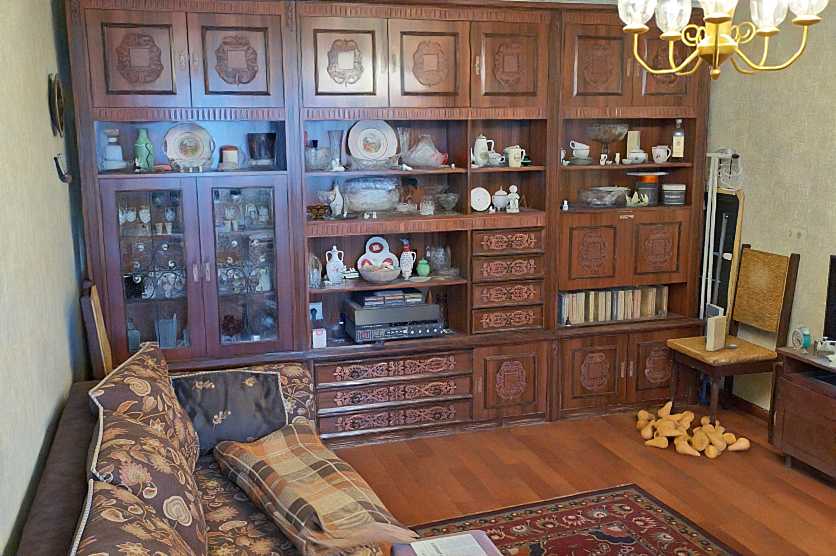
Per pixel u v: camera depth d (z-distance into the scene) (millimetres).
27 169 2812
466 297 4675
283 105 4170
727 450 4456
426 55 4335
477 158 4697
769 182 4746
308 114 4215
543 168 4669
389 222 4440
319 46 4171
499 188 4976
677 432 4492
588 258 4834
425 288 4949
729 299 5057
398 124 4724
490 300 4688
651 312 5103
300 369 3651
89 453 2478
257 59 4095
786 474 4150
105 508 2026
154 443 2491
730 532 3568
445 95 4406
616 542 3470
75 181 4294
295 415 3593
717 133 5156
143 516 2053
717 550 3402
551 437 4655
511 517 3695
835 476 3860
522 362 4756
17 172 2609
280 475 3040
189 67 4342
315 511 2565
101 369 3609
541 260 4741
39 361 2794
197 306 4221
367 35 4232
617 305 5018
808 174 4459
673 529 3578
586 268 4841
